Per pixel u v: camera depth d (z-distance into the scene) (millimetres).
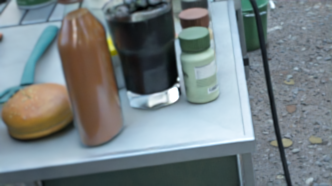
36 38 1185
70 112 877
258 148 2376
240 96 921
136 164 823
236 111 887
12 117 852
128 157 818
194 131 852
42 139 871
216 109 897
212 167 1496
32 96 865
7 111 861
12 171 812
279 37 3221
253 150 829
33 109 850
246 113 878
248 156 1462
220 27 1149
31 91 874
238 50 1056
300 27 3304
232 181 1517
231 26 1146
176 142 833
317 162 2260
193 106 911
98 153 827
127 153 819
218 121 869
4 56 1127
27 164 819
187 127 863
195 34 881
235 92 935
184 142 831
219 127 855
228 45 1079
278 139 1430
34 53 1065
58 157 828
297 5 3577
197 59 882
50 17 1292
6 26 1257
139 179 1493
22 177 817
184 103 921
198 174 1501
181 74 1002
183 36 879
